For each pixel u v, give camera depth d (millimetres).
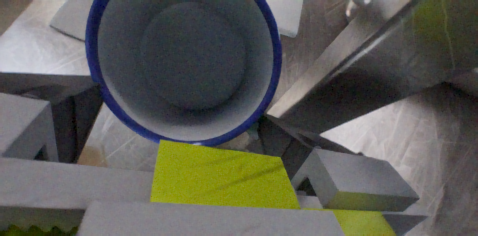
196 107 184
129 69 136
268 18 104
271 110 201
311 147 93
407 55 69
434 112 356
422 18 58
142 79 156
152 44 165
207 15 167
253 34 137
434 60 67
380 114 333
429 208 313
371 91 91
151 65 169
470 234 317
